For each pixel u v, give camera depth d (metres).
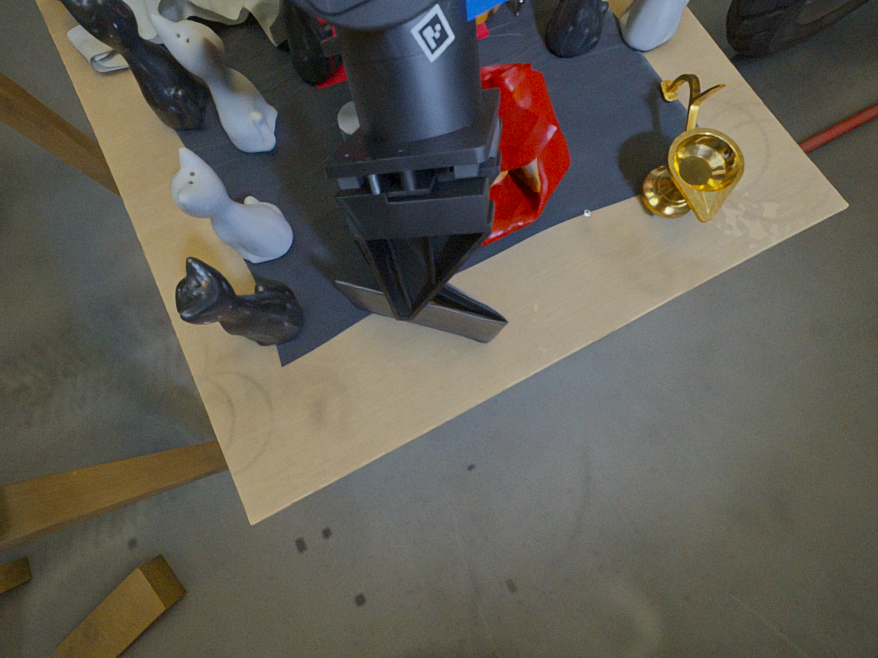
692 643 0.779
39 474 0.846
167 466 0.522
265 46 0.398
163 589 0.761
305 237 0.354
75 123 1.020
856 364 0.889
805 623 0.787
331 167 0.176
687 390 0.877
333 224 0.358
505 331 0.338
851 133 1.006
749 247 0.353
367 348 0.335
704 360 0.891
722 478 0.840
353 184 0.184
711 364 0.889
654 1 0.358
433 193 0.186
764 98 1.029
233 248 0.325
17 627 0.790
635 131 0.376
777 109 1.022
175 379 0.885
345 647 0.777
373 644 0.778
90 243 0.953
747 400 0.873
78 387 0.883
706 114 0.381
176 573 0.805
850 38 1.062
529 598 0.793
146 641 0.782
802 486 0.837
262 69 0.392
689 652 0.776
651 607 0.791
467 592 0.796
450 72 0.170
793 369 0.887
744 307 0.916
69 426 0.865
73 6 0.278
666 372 0.886
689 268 0.349
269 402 0.326
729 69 0.391
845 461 0.847
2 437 0.862
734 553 0.811
